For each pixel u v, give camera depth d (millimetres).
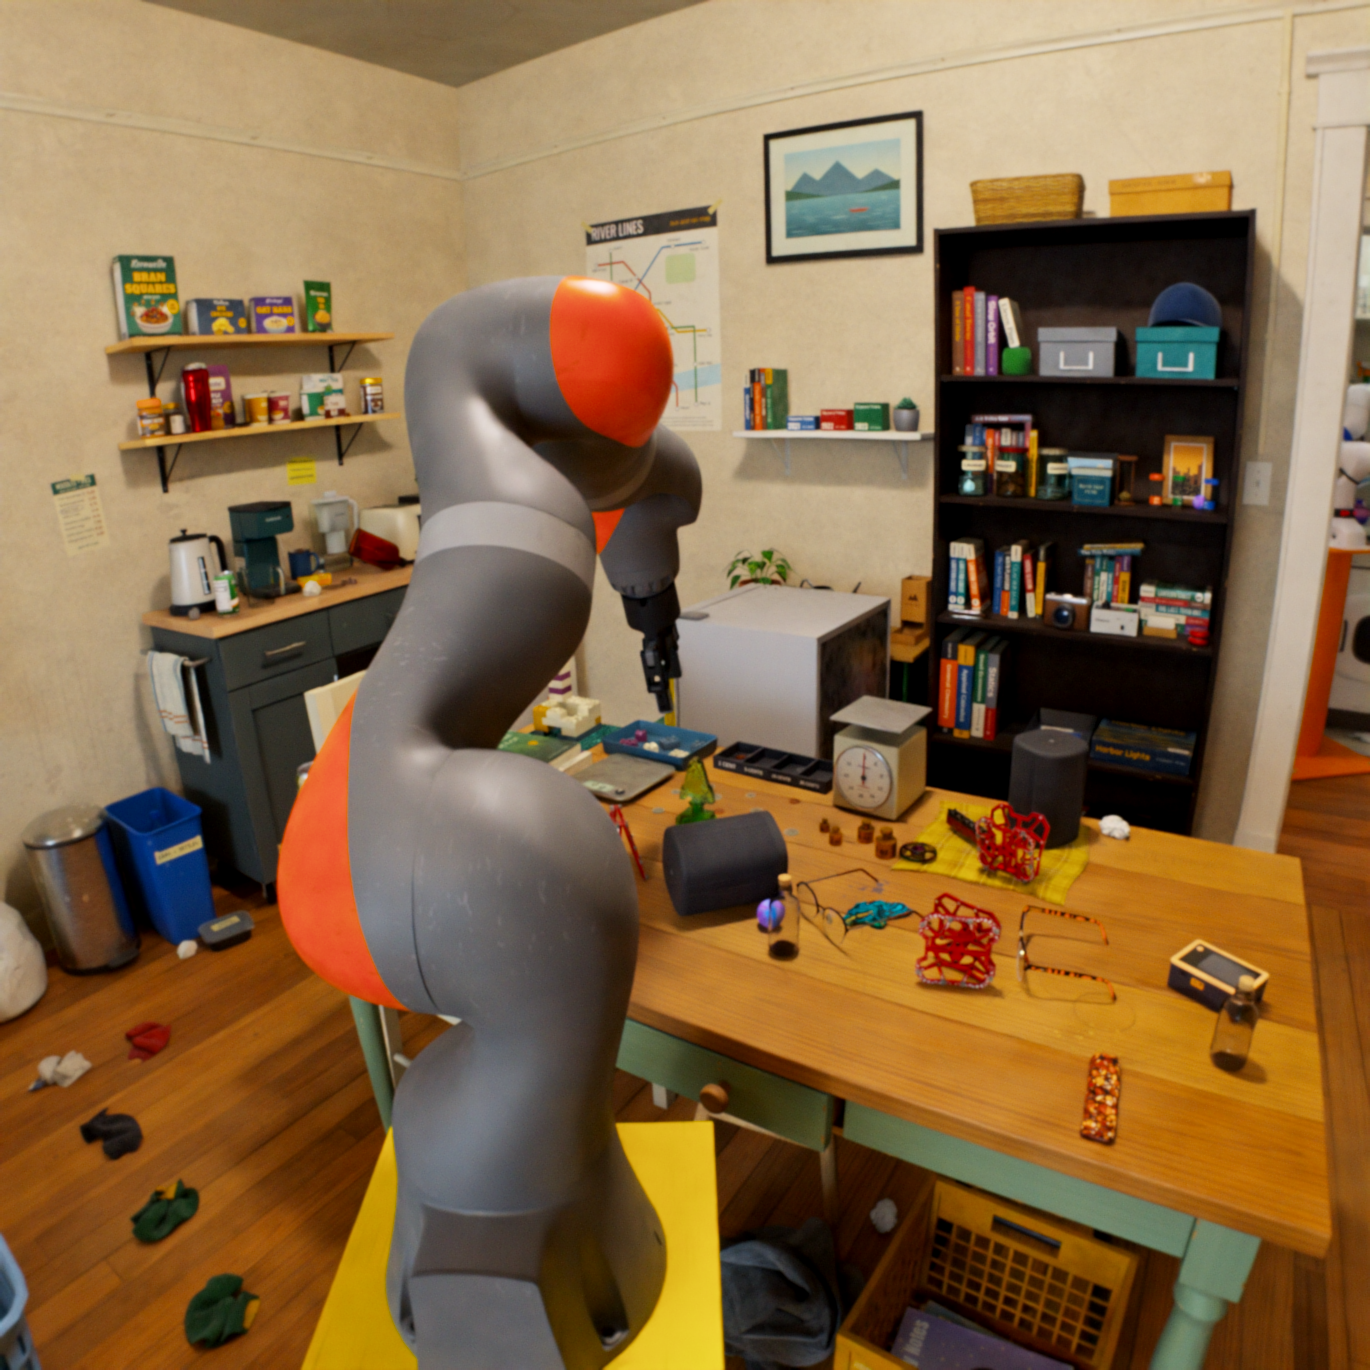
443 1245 544
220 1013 2181
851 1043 944
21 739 2350
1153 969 1013
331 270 3013
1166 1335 807
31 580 2320
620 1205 635
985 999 996
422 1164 577
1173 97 2038
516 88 3168
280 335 2677
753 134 2719
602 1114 604
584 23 2793
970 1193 1257
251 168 2674
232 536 2687
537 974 513
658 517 1085
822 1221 1430
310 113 2812
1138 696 2494
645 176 2980
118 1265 1443
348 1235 1538
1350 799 2981
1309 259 1956
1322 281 1957
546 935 510
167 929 2462
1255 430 2161
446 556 599
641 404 716
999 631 2694
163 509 2639
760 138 2711
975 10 2238
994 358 2304
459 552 596
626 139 2978
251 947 2480
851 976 1061
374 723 560
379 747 550
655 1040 1037
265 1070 1978
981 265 2414
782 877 1096
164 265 2408
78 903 2264
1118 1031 915
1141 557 2388
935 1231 1324
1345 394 2039
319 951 528
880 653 2432
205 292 2629
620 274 3150
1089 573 2379
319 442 3104
